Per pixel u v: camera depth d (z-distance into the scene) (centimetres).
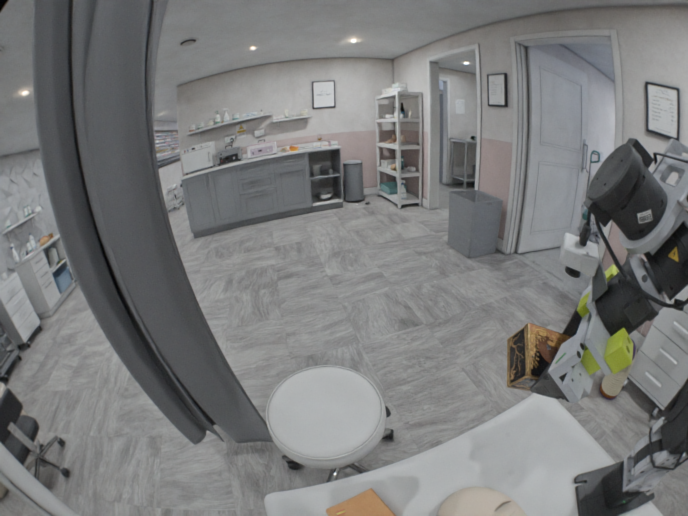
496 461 42.8
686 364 67.5
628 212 14.1
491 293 204.2
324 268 243.2
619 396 105.5
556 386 19.1
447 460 44.6
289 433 63.4
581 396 17.2
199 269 248.3
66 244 31.7
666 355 79.6
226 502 71.3
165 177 524.1
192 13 93.5
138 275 50.5
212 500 70.0
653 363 89.0
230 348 155.4
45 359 96.7
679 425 17.4
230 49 198.8
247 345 159.0
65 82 17.1
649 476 18.6
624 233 16.1
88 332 144.7
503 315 180.7
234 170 310.6
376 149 413.0
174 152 571.7
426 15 176.3
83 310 171.8
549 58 170.3
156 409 104.2
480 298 199.2
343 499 37.7
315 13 160.6
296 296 206.5
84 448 59.3
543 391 22.2
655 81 72.9
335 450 60.1
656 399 83.8
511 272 230.4
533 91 184.7
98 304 42.9
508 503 29.6
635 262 17.1
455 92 442.8
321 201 389.2
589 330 18.4
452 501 33.3
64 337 129.2
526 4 115.6
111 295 47.5
